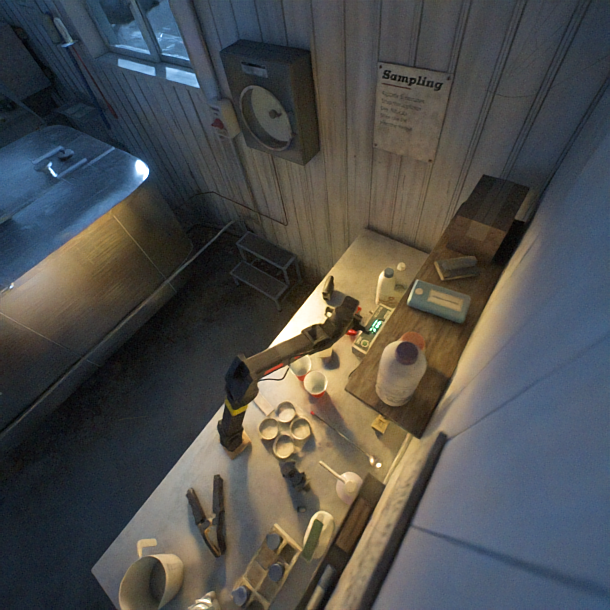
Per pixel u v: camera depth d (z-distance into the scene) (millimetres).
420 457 438
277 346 894
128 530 1026
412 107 1064
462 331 852
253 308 2498
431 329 865
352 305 1017
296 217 1982
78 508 1869
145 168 1740
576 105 820
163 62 1877
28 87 2515
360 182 1458
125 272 1819
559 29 741
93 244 1605
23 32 2345
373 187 1433
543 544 117
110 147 1889
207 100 1681
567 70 783
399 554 339
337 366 1245
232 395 888
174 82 1721
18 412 1668
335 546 742
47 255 1450
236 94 1335
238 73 1245
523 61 819
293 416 1143
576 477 118
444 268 937
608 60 730
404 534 368
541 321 271
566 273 273
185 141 2113
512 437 199
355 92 1156
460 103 977
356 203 1574
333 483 1032
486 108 941
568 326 205
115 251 1715
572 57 761
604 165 347
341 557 729
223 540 965
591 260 227
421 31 903
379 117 1161
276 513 1005
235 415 925
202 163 2201
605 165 343
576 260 264
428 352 831
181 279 2209
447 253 999
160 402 2166
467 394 439
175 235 2027
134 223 1739
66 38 1949
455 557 191
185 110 1867
